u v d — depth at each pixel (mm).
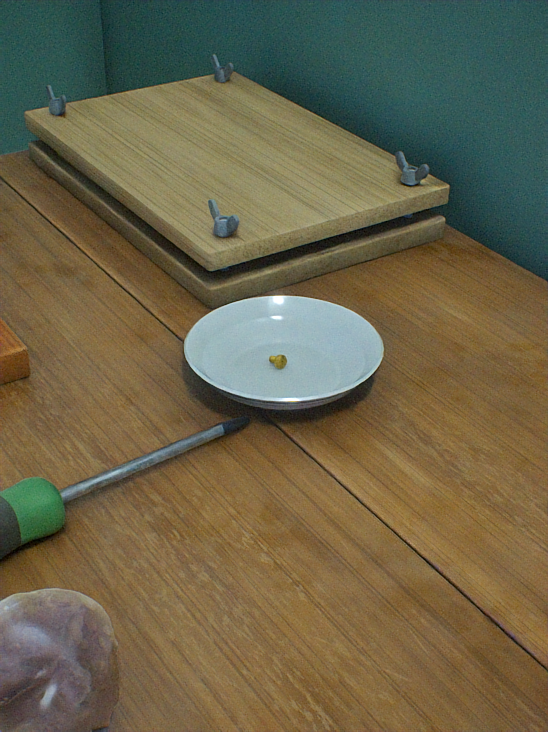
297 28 881
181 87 889
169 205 705
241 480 537
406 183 732
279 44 908
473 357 630
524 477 540
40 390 599
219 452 555
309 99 895
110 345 637
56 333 647
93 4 1162
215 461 549
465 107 745
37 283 697
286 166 759
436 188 731
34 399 592
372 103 828
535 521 514
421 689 431
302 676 436
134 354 629
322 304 634
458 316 668
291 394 589
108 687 407
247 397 556
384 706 424
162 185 731
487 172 745
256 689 430
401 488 533
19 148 1190
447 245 745
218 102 861
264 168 756
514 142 716
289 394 589
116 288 692
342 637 453
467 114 745
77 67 1184
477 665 441
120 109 846
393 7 777
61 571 483
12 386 602
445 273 713
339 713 421
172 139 797
